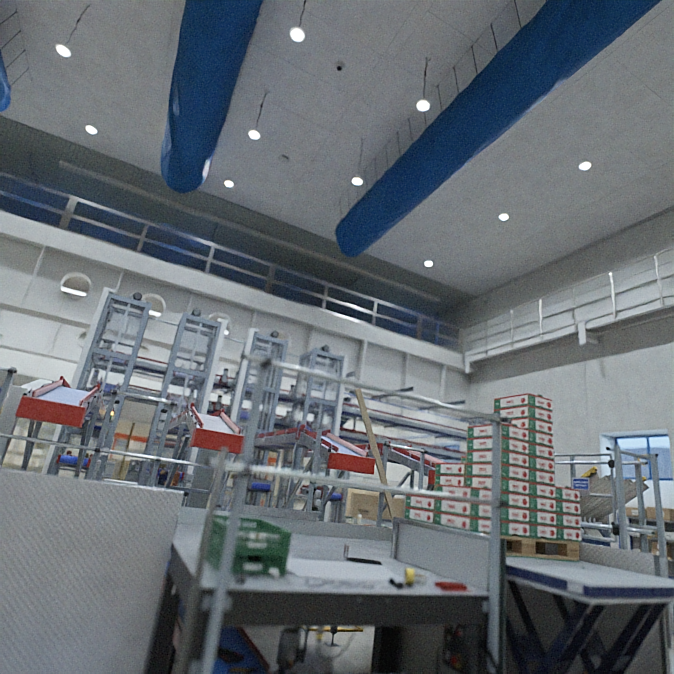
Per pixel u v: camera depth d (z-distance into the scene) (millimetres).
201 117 8275
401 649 3302
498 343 14608
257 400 2233
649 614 2744
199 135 8743
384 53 8193
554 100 8639
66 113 10672
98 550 2775
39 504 2695
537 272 14729
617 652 2711
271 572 2299
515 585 3027
